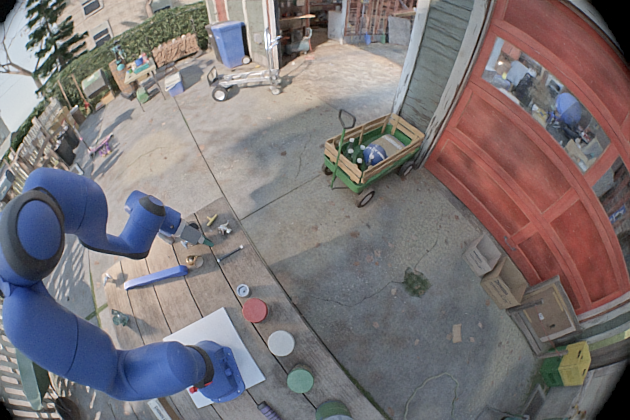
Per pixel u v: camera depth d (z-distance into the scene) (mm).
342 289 1448
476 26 716
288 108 2590
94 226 265
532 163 983
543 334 911
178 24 3684
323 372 549
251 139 2271
